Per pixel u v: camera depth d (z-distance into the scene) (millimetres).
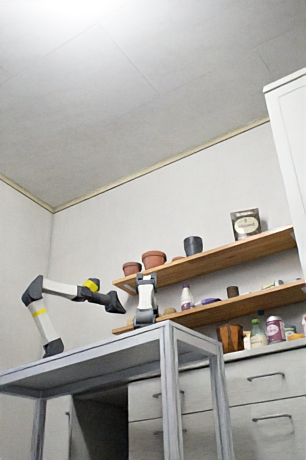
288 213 2679
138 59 2663
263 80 2813
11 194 3511
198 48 2612
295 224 1954
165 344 1561
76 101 2911
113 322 3035
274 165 2870
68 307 3311
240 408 1838
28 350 3179
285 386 1781
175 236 3057
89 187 3644
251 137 3060
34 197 3700
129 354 1841
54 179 3549
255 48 2622
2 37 2520
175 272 2774
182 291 2847
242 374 1891
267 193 2812
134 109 2979
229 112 3023
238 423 1817
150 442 1982
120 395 2388
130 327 2671
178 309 2809
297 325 2381
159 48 2606
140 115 3024
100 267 3306
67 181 3574
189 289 2826
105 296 2421
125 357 1872
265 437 1742
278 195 2765
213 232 2907
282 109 2246
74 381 2154
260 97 2924
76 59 2651
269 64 2716
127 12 2418
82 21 2454
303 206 1966
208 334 2631
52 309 3390
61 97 2881
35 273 3465
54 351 2122
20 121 3039
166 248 3056
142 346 1644
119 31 2510
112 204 3514
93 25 2475
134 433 2040
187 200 3131
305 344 1790
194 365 2002
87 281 2420
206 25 2494
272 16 2460
